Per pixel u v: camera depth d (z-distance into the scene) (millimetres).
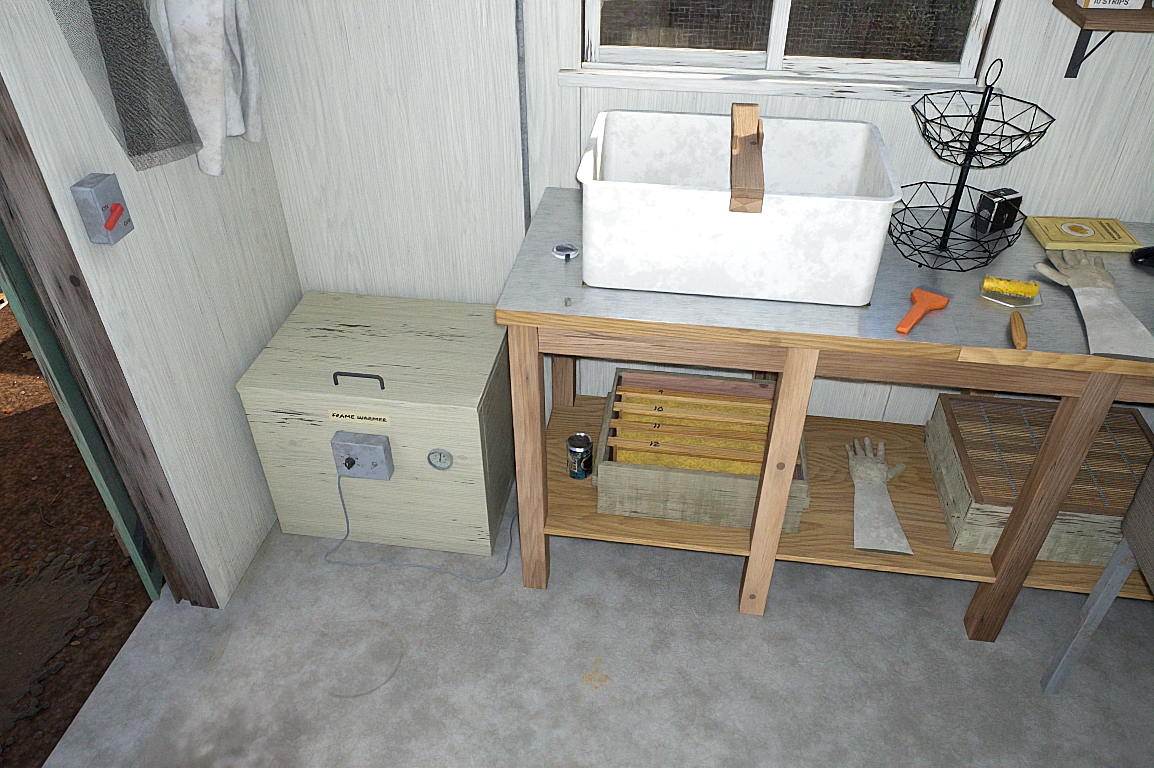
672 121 1946
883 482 2236
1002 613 2066
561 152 2130
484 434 2137
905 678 2054
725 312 1708
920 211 2071
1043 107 1897
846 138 1911
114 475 2052
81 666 2099
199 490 2059
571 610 2218
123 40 1650
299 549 2389
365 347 2234
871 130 1856
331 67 2086
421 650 2122
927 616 2199
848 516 2161
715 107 2006
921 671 2069
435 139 2160
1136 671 2068
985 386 1685
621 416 2267
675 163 2006
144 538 2085
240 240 2146
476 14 1958
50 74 1472
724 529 2126
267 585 2287
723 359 1739
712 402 2289
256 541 2372
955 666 2080
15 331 3292
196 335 1988
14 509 2525
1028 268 1846
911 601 2238
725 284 1734
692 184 2031
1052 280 1805
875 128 1858
